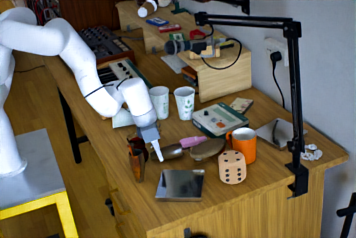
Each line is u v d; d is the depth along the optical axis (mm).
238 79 2041
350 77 1558
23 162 1770
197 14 1661
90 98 1517
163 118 1931
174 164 1671
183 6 2602
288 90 1908
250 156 1618
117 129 1898
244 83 2063
